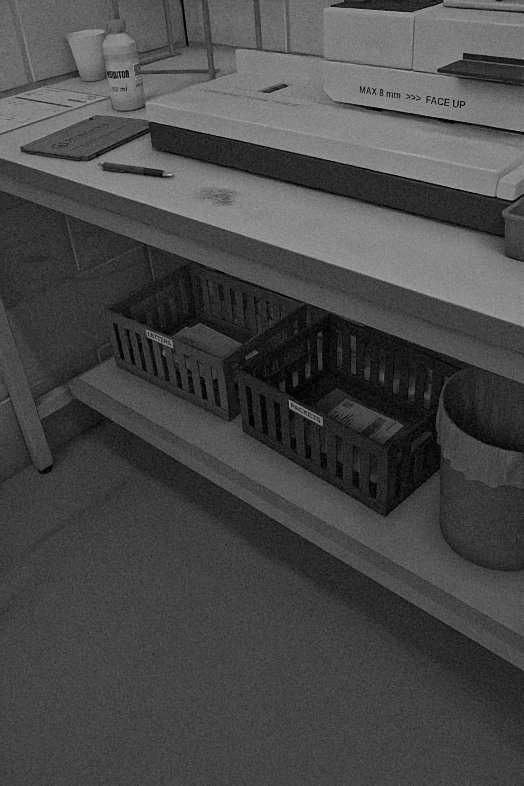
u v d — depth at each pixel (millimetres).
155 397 1770
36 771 1266
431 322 773
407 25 863
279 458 1560
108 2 1618
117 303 1812
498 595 1237
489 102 841
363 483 1403
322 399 1695
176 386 1749
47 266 1753
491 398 1329
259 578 1581
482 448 1119
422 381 1578
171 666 1420
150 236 1050
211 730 1308
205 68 1580
